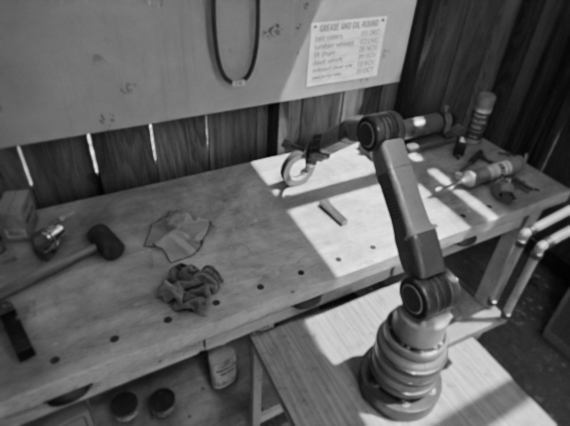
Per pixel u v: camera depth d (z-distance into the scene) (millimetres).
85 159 1455
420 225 951
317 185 1570
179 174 1656
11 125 1199
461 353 1273
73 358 988
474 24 1955
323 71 1579
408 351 1004
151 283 1170
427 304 922
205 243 1301
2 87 1141
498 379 1216
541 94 2355
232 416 1561
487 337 2204
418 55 1795
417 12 1746
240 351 1765
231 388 1641
